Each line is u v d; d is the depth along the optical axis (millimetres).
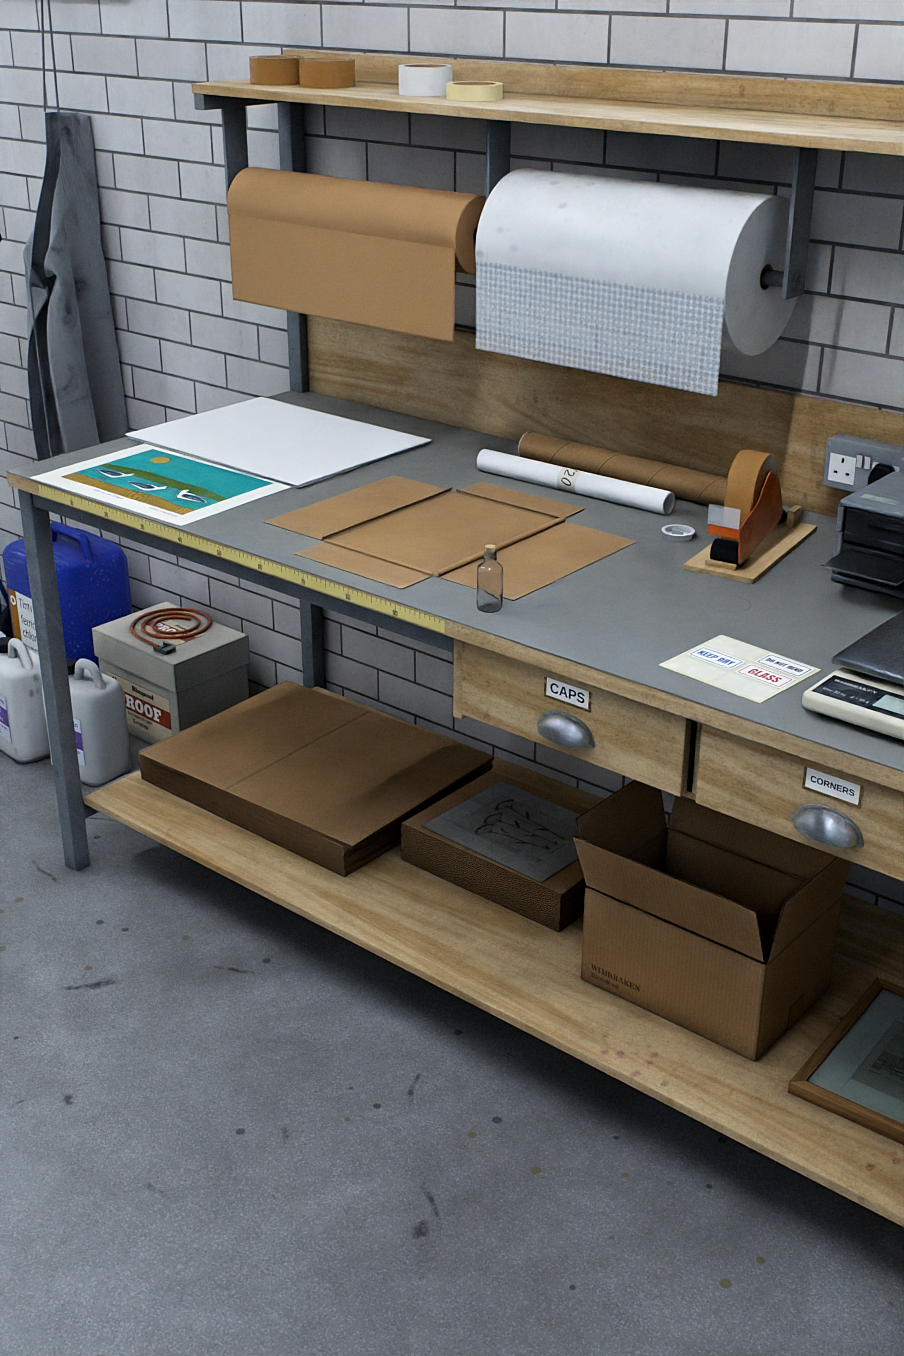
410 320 2901
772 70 2545
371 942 2819
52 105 3748
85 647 3980
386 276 2903
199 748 3329
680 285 2438
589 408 2988
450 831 2998
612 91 2728
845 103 2465
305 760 3280
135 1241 2396
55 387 3839
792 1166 2322
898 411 2603
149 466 2979
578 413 3009
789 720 2017
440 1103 2680
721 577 2468
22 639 4065
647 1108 2669
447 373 3191
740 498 2467
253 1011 2909
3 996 2949
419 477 2923
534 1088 2715
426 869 3033
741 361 2764
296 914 3198
